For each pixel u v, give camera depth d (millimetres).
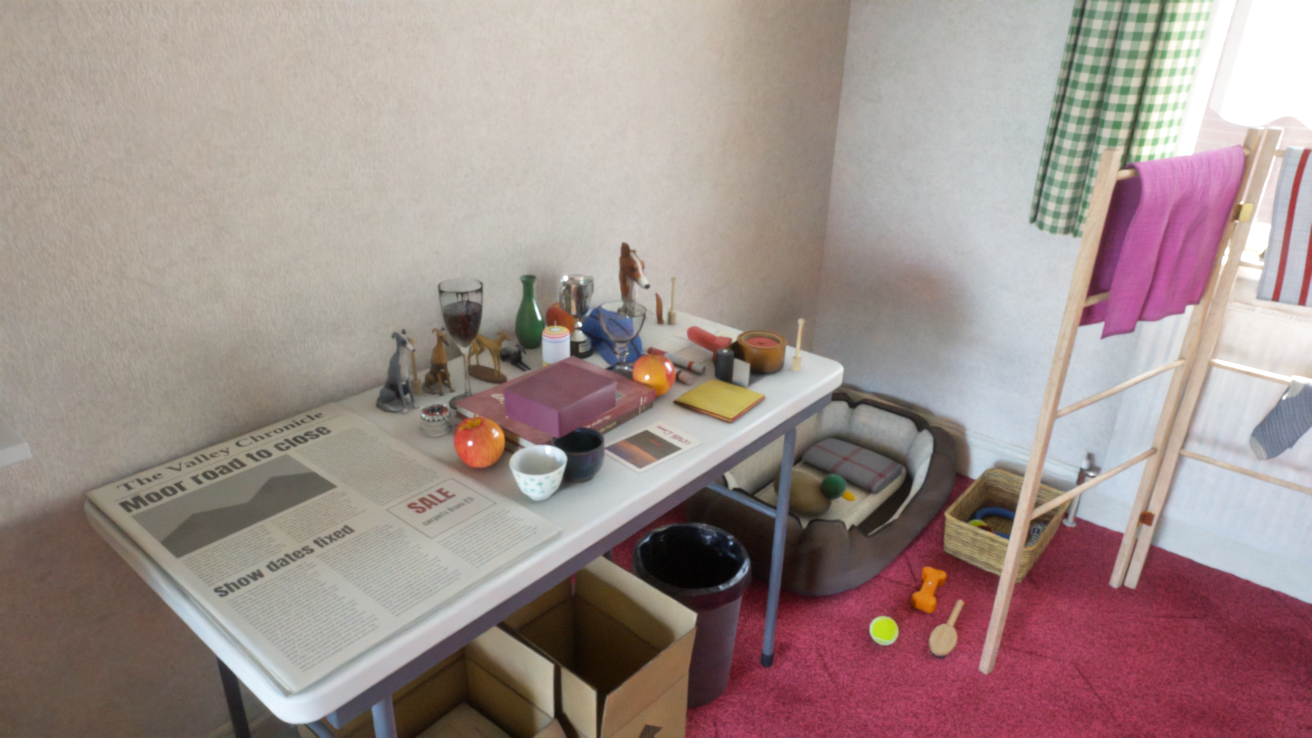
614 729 1524
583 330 1789
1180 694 1952
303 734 1375
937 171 2563
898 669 1999
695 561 1960
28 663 1303
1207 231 1783
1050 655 2055
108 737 1436
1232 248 1913
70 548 1302
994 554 2300
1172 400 2060
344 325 1557
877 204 2719
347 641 989
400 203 1574
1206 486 2256
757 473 2559
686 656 1632
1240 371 1978
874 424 2754
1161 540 2446
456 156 1639
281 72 1340
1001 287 2544
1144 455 2087
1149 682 1984
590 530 1226
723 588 1732
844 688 1941
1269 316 2052
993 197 2480
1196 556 2397
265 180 1370
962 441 2757
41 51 1100
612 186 2000
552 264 1922
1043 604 2224
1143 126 2053
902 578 2305
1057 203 2208
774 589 1902
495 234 1769
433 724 1627
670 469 1368
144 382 1316
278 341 1467
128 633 1411
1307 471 2098
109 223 1216
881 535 2316
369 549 1147
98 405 1274
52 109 1126
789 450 1755
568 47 1776
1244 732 1857
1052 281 2444
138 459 1342
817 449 2648
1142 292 1680
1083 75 2077
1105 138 2091
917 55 2497
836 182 2789
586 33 1802
